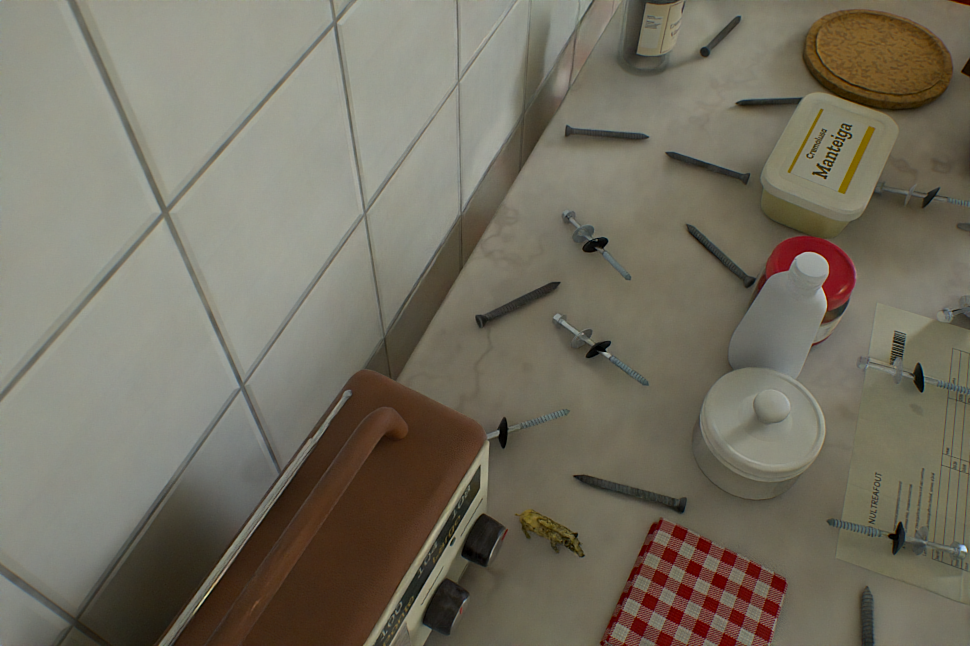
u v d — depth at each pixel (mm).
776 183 722
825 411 656
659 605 560
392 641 450
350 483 444
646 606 559
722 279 727
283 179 460
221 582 414
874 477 625
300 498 439
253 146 422
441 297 813
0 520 346
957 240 755
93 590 428
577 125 832
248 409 518
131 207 353
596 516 605
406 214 650
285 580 415
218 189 407
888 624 565
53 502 374
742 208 773
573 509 608
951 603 574
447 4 583
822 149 748
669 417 651
